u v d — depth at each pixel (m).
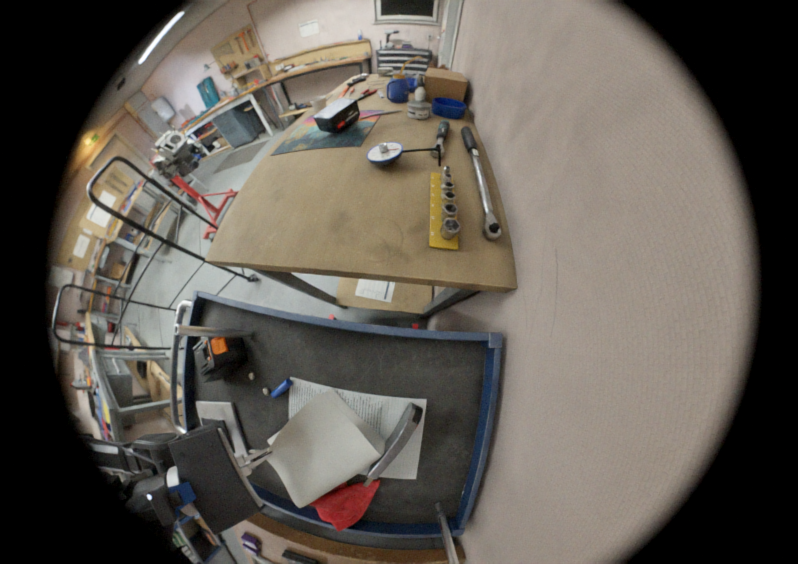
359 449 0.165
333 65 1.067
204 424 0.162
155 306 0.669
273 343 0.243
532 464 0.108
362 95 0.433
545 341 0.159
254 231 0.252
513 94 0.177
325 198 0.271
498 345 0.226
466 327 0.427
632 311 0.064
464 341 0.255
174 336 0.199
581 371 0.101
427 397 0.229
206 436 0.086
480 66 0.262
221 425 0.171
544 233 0.175
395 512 0.155
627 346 0.063
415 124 0.361
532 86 0.127
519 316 0.219
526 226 0.213
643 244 0.055
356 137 0.333
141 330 0.850
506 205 0.267
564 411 0.104
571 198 0.125
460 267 0.238
